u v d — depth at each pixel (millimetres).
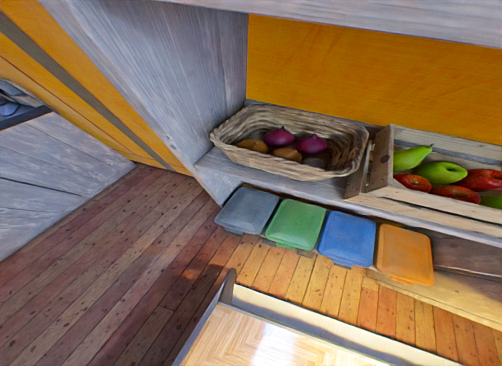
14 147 862
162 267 1166
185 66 218
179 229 1336
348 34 286
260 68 390
